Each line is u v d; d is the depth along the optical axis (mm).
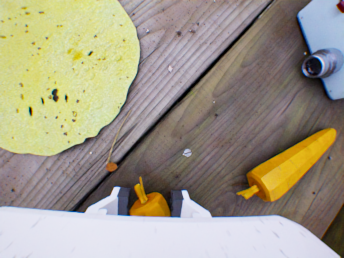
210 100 164
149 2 170
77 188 146
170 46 167
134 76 155
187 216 124
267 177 131
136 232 81
